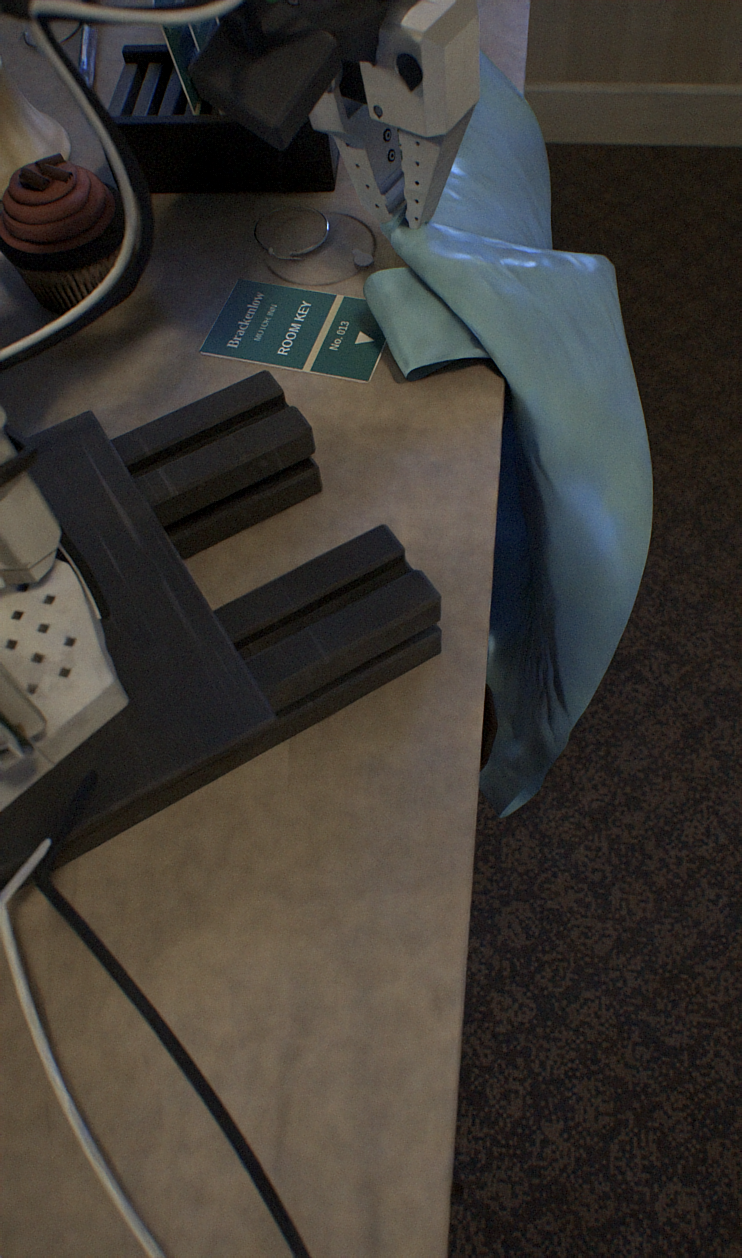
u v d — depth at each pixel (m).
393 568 0.335
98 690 0.283
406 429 0.413
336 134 0.390
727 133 1.728
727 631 1.218
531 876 1.066
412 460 0.404
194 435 0.365
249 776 0.332
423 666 0.352
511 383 0.421
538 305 0.426
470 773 0.329
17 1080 0.285
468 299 0.415
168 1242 0.262
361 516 0.389
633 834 1.086
